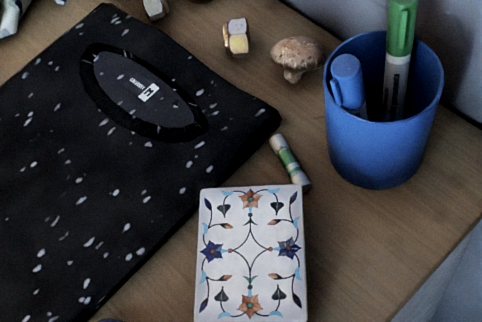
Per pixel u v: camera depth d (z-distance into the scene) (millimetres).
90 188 496
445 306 837
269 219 442
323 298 445
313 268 457
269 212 445
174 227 476
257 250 432
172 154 504
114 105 532
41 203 495
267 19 587
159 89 535
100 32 582
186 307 455
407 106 491
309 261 460
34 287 462
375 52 454
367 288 444
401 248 456
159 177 495
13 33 613
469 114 504
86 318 455
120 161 505
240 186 500
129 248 467
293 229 436
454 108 514
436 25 460
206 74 538
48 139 525
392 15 401
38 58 574
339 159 469
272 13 590
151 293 464
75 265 466
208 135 508
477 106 489
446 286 761
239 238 438
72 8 630
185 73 541
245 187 458
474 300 752
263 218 443
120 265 461
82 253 470
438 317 887
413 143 427
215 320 411
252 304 413
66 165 509
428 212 467
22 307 455
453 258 635
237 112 515
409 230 462
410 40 413
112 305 464
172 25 599
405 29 400
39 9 636
